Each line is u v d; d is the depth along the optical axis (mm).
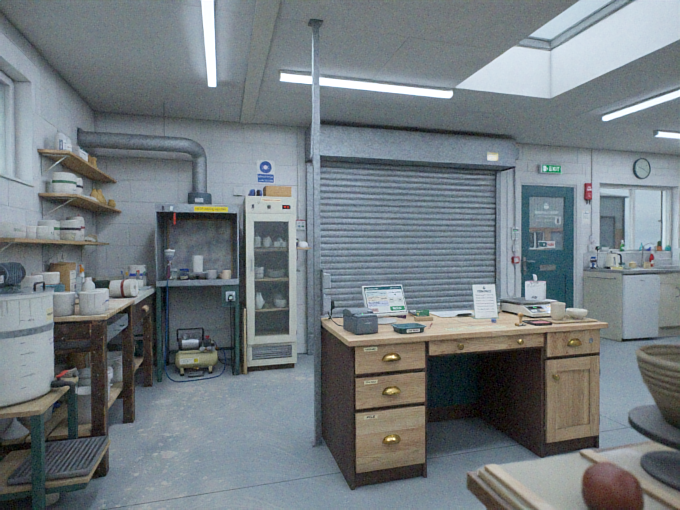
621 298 5366
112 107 4104
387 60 3107
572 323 2485
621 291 5364
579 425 2479
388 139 4711
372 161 4844
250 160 4643
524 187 5642
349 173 4910
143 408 3209
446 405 2959
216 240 4406
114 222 4284
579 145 5736
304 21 2567
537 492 718
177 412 3127
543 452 2427
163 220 4253
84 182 3901
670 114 4409
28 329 1795
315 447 2567
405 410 2163
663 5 2911
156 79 3434
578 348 2460
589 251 5942
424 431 2195
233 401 3347
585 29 3534
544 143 5615
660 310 5550
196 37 2755
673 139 5442
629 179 6121
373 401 2114
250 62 3099
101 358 2235
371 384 2110
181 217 4442
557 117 4494
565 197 5833
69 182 3022
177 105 4056
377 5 2401
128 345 2930
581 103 4059
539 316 2742
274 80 3466
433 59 3092
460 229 5312
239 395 3483
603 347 5081
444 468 2315
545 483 745
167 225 4272
